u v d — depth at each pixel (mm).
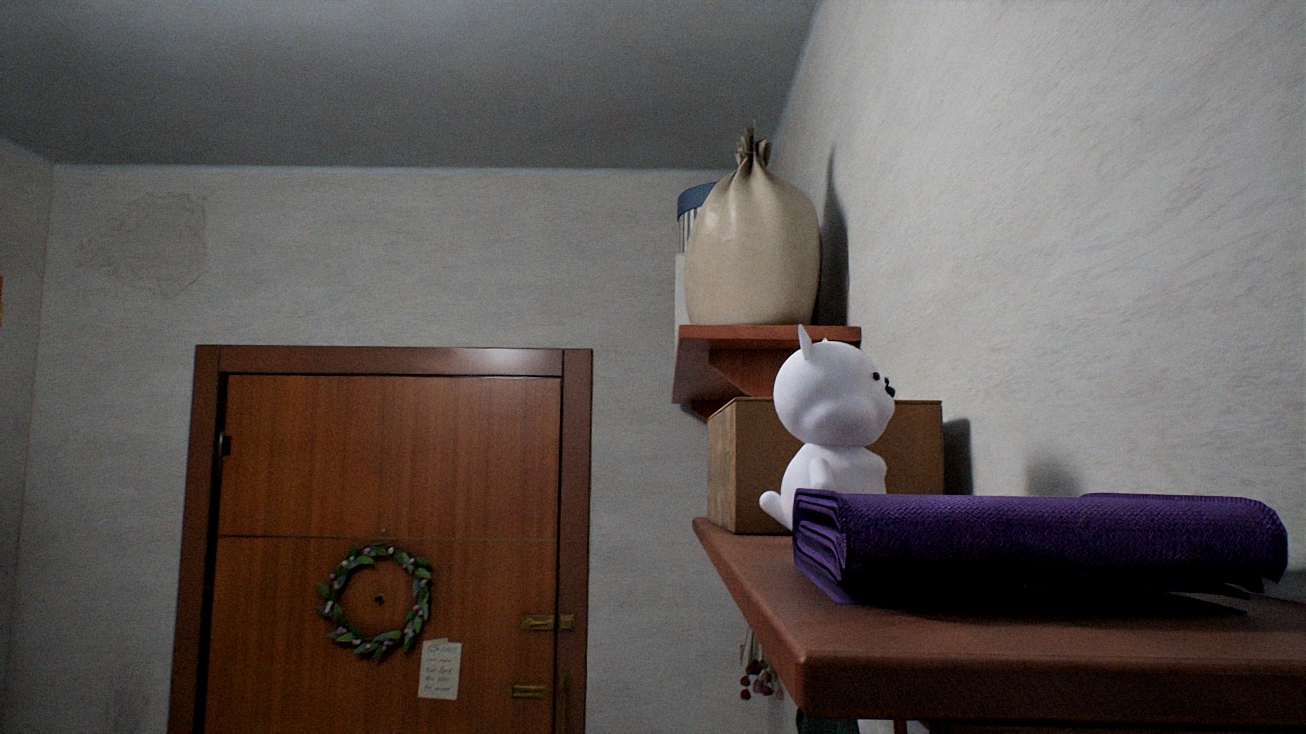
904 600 402
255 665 2544
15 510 2593
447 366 2635
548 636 2539
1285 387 439
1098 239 629
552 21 1833
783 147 2335
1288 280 438
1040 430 722
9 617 2576
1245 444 469
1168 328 541
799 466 705
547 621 2531
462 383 2625
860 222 1398
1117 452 599
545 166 2686
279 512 2591
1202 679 277
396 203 2707
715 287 1484
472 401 2619
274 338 2666
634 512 2590
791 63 2003
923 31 1067
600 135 2437
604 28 1859
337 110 2296
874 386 701
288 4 1784
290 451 2611
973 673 278
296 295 2680
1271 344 449
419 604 2518
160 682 2558
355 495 2593
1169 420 539
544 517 2577
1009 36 798
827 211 1686
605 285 2668
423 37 1908
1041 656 282
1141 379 570
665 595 2562
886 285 1229
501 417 2612
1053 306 700
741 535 868
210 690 2538
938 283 995
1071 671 278
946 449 960
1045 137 719
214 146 2563
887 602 394
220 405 2642
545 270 2676
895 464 882
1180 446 527
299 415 2622
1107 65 620
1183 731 280
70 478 2629
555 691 2529
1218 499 409
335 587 2515
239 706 2532
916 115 1092
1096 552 366
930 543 369
